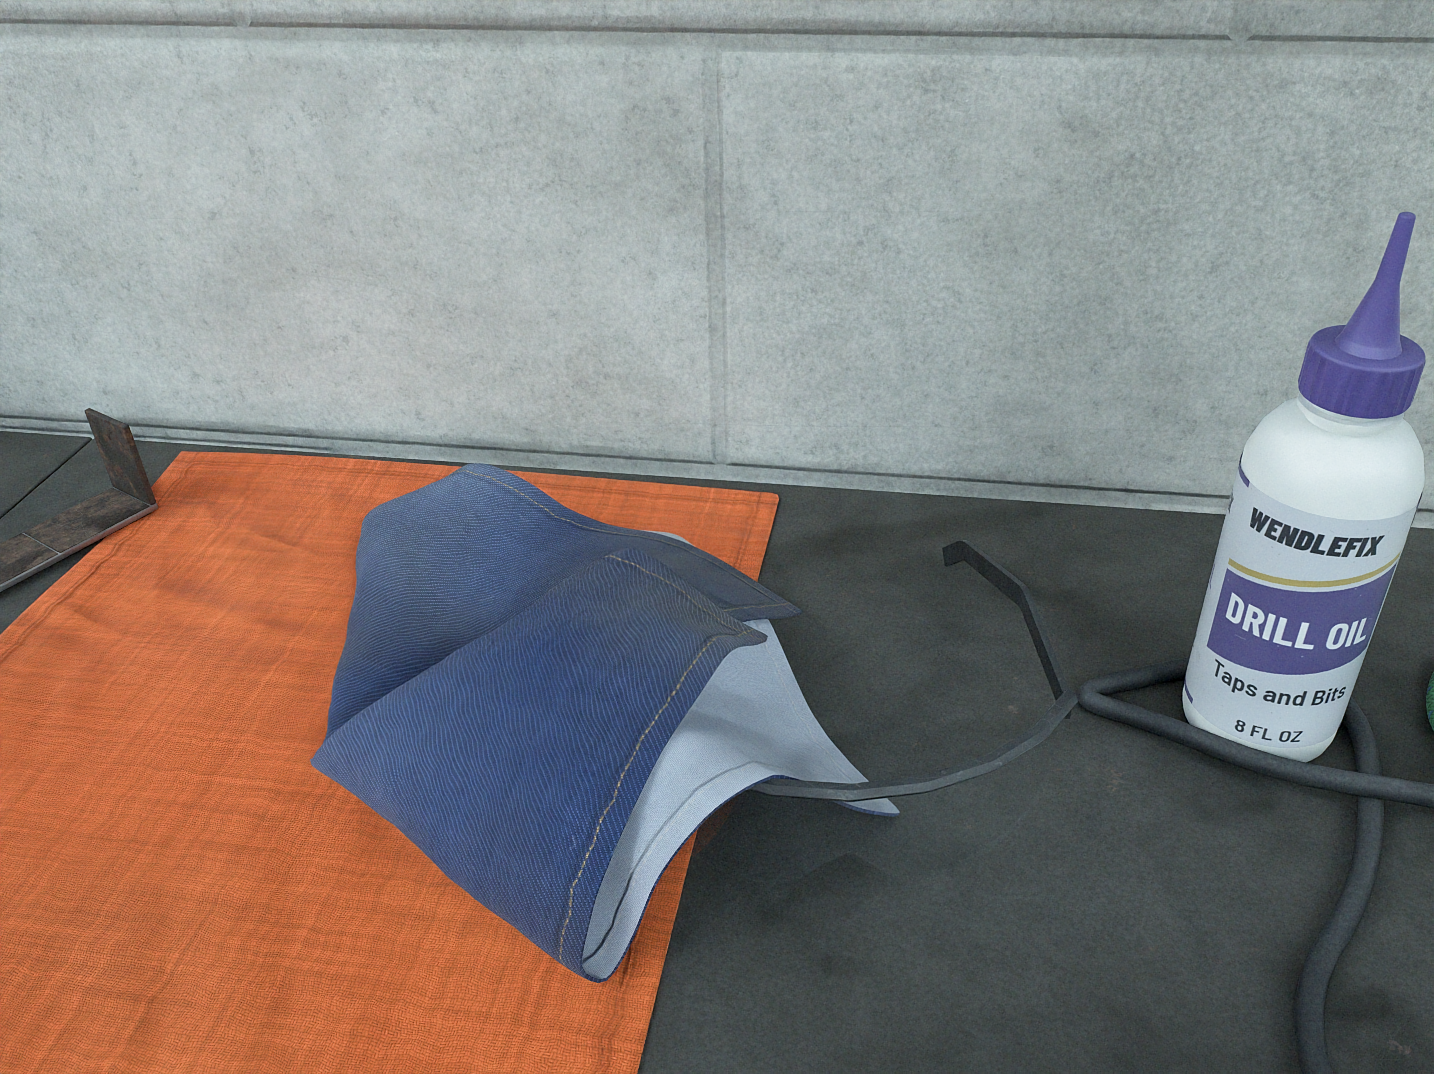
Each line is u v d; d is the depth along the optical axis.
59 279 0.616
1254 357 0.537
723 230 0.544
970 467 0.591
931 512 0.566
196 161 0.567
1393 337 0.355
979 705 0.458
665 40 0.503
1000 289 0.539
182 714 0.462
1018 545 0.542
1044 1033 0.346
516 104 0.528
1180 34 0.470
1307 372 0.368
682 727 0.383
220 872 0.399
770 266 0.550
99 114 0.562
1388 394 0.355
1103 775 0.427
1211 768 0.429
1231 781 0.424
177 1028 0.353
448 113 0.535
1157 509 0.587
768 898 0.387
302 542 0.555
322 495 0.588
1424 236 0.497
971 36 0.483
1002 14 0.476
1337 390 0.360
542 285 0.574
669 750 0.374
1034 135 0.500
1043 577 0.523
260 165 0.563
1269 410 0.550
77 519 0.567
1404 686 0.461
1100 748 0.438
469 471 0.541
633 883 0.360
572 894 0.356
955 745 0.441
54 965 0.371
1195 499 0.581
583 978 0.363
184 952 0.374
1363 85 0.470
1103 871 0.393
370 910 0.386
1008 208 0.518
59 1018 0.356
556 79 0.519
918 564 0.532
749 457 0.608
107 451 0.574
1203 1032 0.346
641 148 0.530
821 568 0.532
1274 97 0.477
